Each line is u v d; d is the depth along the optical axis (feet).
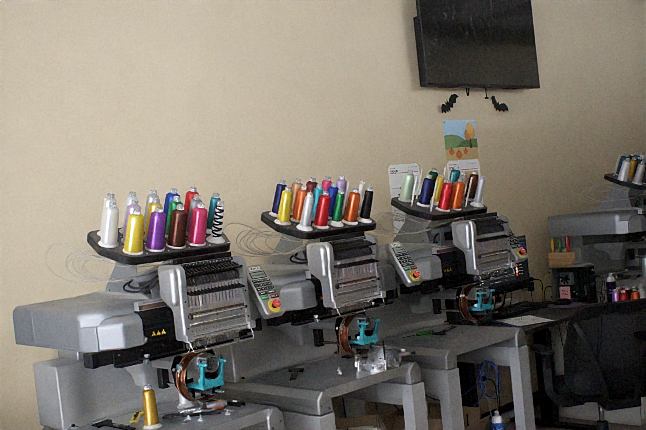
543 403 17.720
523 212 19.588
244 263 9.916
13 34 11.519
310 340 12.391
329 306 10.995
